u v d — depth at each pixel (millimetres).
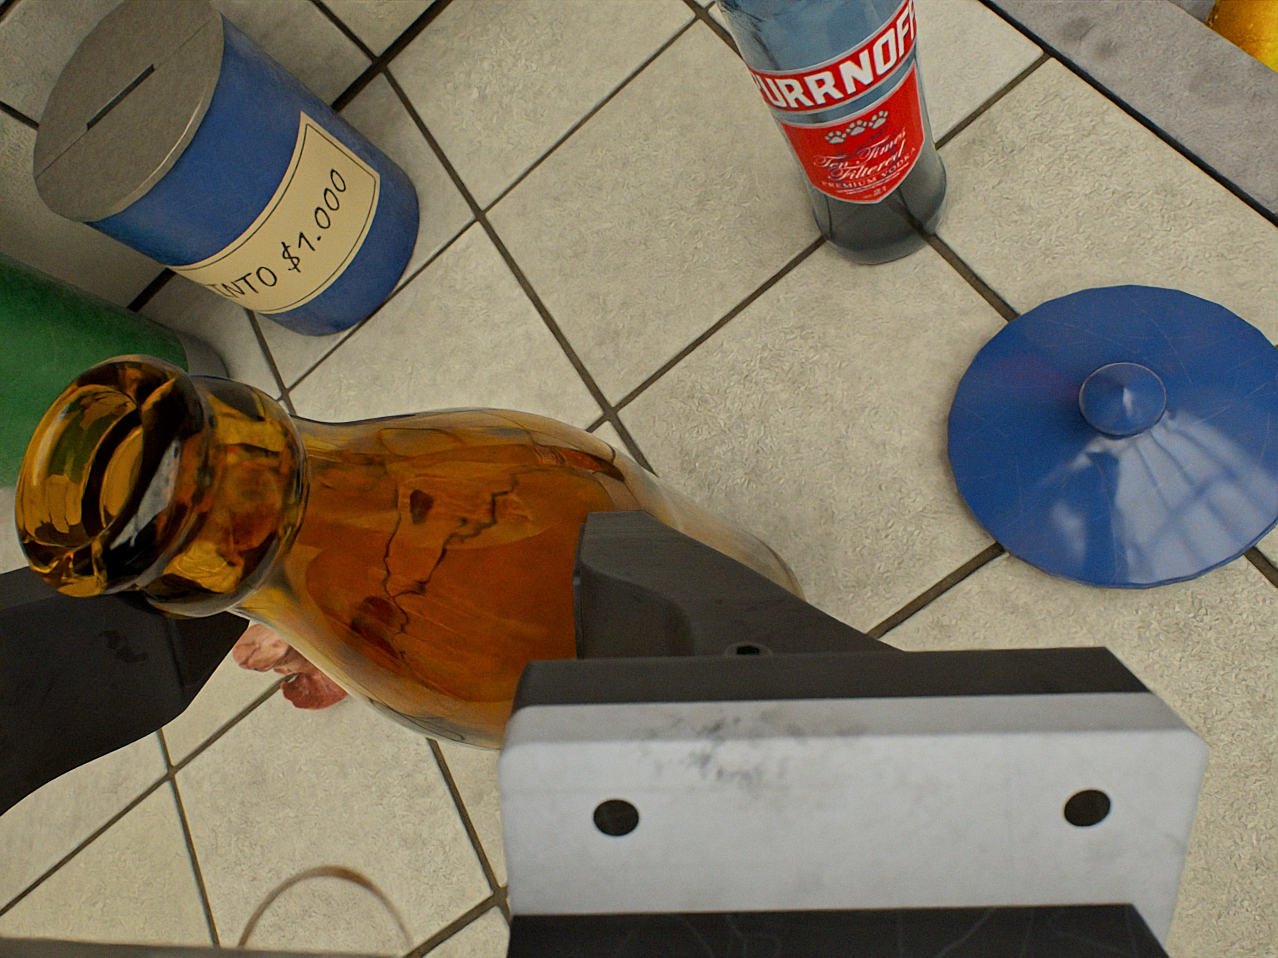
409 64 391
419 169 371
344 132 329
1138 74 249
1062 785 52
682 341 294
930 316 259
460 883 278
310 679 312
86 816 357
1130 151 246
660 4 336
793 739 51
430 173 367
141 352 344
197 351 375
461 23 383
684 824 53
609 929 54
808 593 254
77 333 320
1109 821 53
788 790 52
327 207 317
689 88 320
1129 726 51
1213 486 205
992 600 232
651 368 296
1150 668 213
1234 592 210
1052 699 54
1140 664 214
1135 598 218
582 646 112
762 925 54
